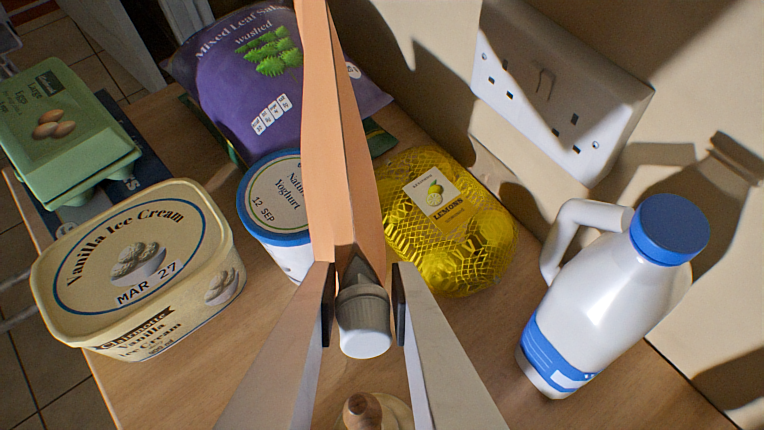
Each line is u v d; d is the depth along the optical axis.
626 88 0.309
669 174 0.335
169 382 0.442
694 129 0.301
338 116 0.130
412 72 0.543
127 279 0.399
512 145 0.465
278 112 0.468
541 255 0.382
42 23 2.109
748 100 0.265
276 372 0.085
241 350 0.456
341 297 0.132
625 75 0.315
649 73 0.305
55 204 0.448
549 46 0.328
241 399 0.076
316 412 0.428
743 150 0.283
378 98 0.522
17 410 1.309
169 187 0.445
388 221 0.497
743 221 0.308
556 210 0.465
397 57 0.551
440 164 0.501
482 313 0.473
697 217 0.261
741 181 0.294
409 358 0.112
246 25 0.504
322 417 0.426
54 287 0.396
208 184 0.552
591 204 0.305
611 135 0.325
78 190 0.456
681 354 0.431
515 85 0.375
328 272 0.141
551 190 0.454
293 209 0.393
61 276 0.401
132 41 1.568
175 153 0.574
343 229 0.137
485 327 0.466
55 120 0.448
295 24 0.508
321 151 0.156
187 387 0.439
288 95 0.470
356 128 0.150
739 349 0.371
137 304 0.388
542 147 0.390
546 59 0.335
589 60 0.322
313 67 0.153
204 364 0.450
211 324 0.469
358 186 0.143
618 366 0.446
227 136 0.496
